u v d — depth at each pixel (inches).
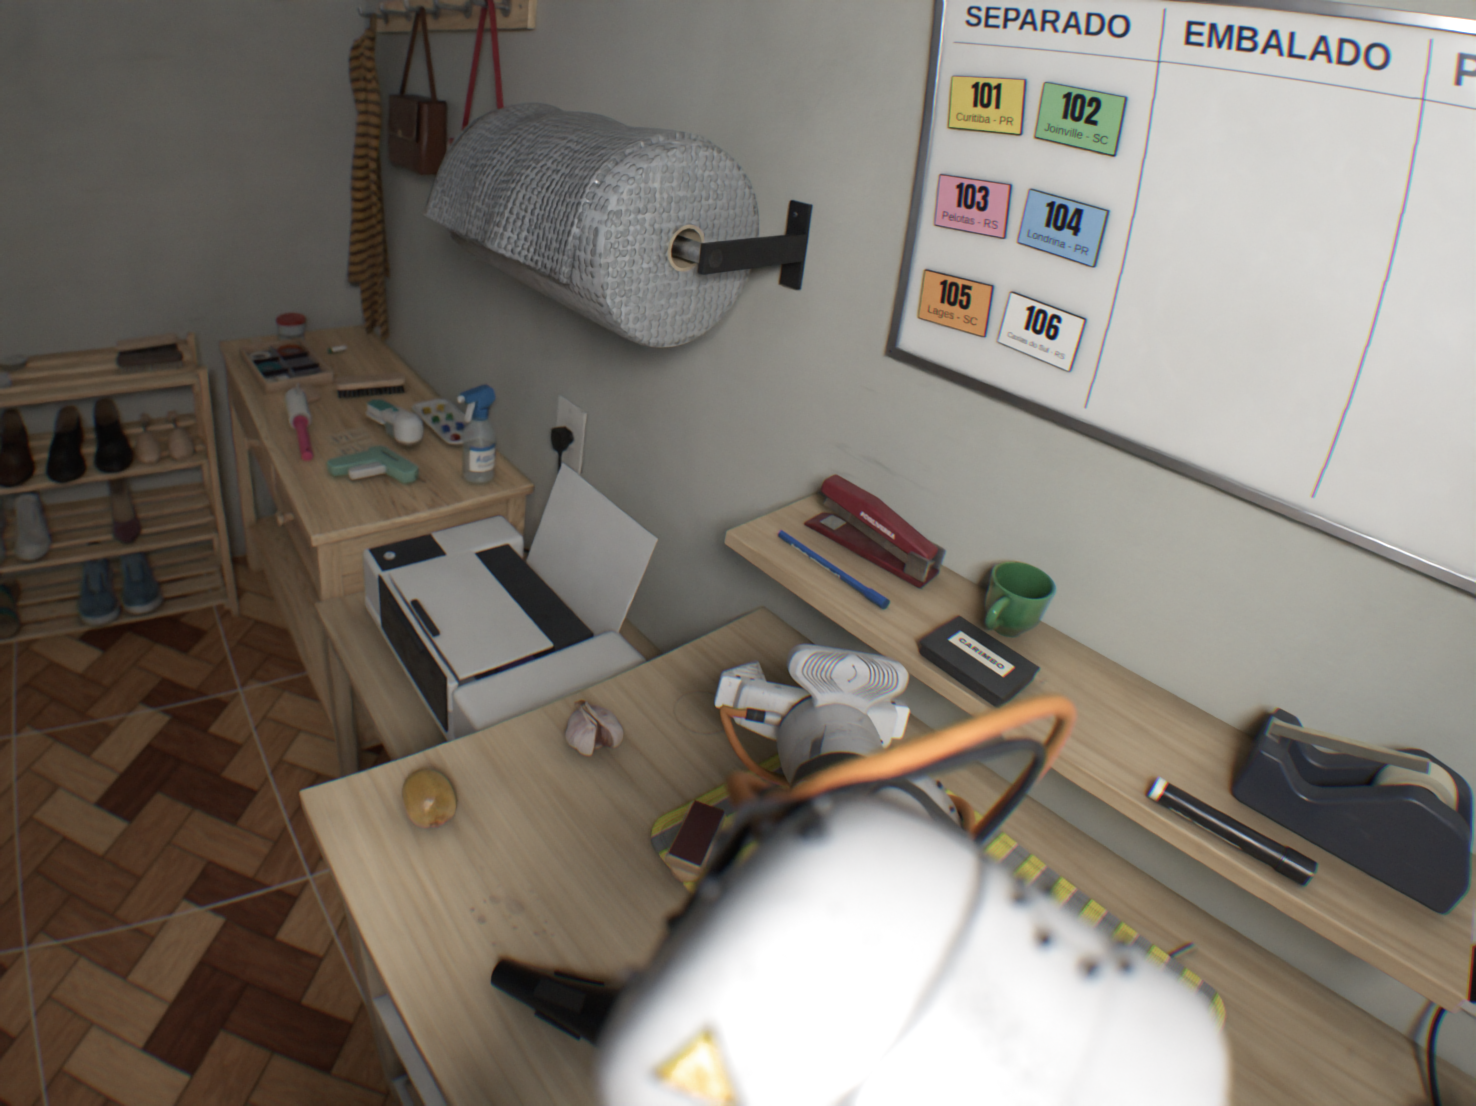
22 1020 30.65
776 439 35.99
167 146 73.84
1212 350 18.80
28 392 62.32
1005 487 25.72
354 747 49.60
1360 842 11.14
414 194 72.64
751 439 37.46
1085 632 22.62
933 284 27.52
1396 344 13.97
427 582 42.58
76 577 75.34
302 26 78.34
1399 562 13.38
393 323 80.65
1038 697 7.75
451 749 27.10
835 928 3.71
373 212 75.69
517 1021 16.35
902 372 29.68
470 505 54.00
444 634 38.33
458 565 44.44
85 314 72.89
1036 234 23.75
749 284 36.93
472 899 20.56
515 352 57.90
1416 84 13.05
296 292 85.21
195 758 57.54
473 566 44.46
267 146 79.56
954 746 6.85
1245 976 13.68
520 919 19.92
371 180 74.88
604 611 41.95
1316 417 15.97
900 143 29.00
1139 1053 2.58
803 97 33.05
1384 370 14.26
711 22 37.50
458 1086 14.19
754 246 31.53
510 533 48.61
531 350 55.79
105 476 66.52
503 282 58.62
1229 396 18.33
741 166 36.75
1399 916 9.22
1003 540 25.75
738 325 37.78
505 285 58.38
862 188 30.81
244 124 77.66
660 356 43.24
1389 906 9.60
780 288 35.22
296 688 68.21
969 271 26.32
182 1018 34.39
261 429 61.34
